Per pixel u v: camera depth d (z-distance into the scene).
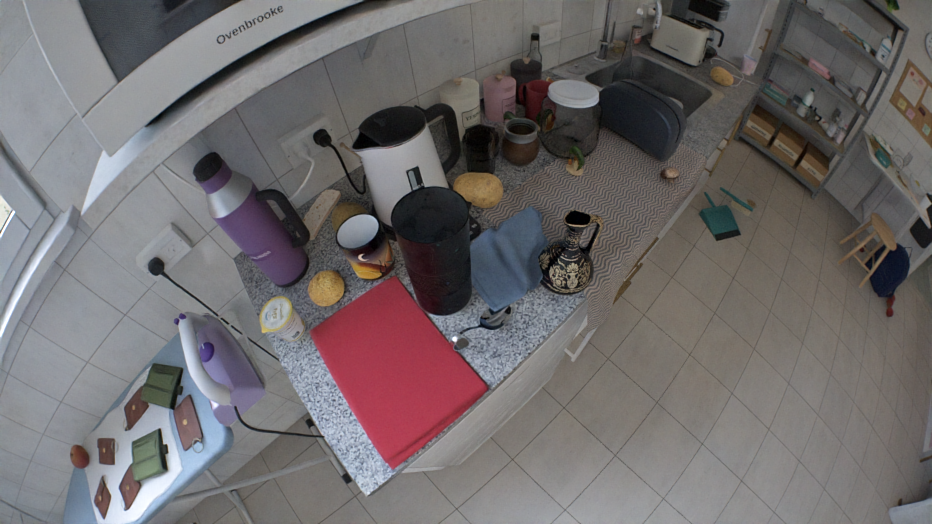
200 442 0.473
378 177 0.540
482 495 1.157
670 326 1.450
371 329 0.561
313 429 1.293
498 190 0.638
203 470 0.465
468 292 0.551
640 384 1.329
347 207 0.630
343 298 0.601
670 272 1.597
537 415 1.307
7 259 0.192
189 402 0.514
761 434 1.122
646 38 1.228
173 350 0.584
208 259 0.626
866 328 1.253
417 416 0.482
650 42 1.192
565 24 0.909
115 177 0.164
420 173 0.548
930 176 0.785
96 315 0.433
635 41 1.122
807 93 1.450
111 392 0.531
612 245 0.619
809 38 1.249
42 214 0.260
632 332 1.454
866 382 1.086
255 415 1.087
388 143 0.483
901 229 1.275
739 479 1.041
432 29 0.654
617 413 1.278
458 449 0.798
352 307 0.585
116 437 0.464
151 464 0.426
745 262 1.593
